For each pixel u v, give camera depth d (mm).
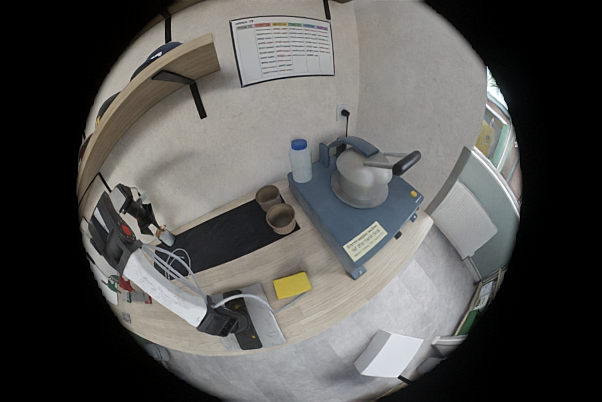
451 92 150
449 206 851
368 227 332
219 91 308
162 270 320
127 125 123
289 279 322
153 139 256
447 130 240
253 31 206
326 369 366
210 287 315
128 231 96
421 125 340
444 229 992
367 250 288
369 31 246
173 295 117
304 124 542
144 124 202
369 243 300
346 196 403
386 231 313
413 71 238
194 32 111
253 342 183
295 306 284
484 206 388
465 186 630
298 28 243
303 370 378
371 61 364
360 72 454
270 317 251
